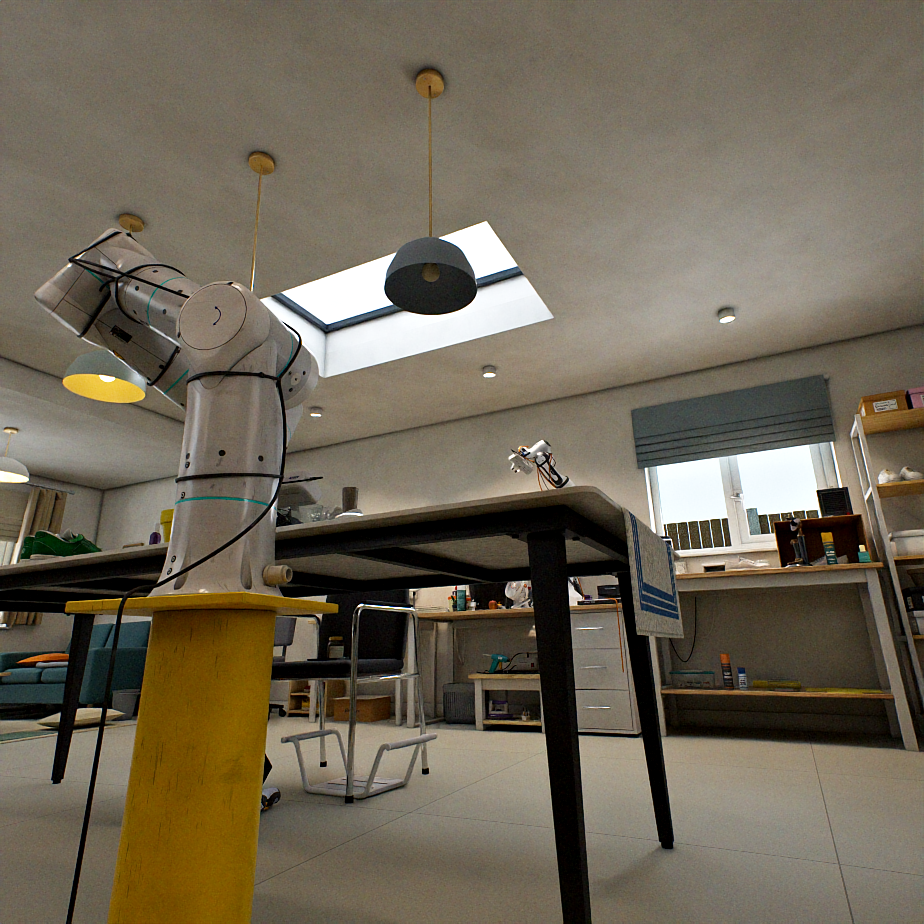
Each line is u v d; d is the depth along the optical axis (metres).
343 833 1.785
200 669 0.680
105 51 2.085
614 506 1.145
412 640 4.262
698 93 2.278
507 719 3.900
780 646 3.870
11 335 3.863
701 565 4.192
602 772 2.548
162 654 0.688
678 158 2.570
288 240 3.015
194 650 0.684
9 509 6.451
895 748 3.081
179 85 2.204
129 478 6.967
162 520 1.548
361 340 4.448
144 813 0.641
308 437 5.771
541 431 4.997
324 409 5.112
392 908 1.265
